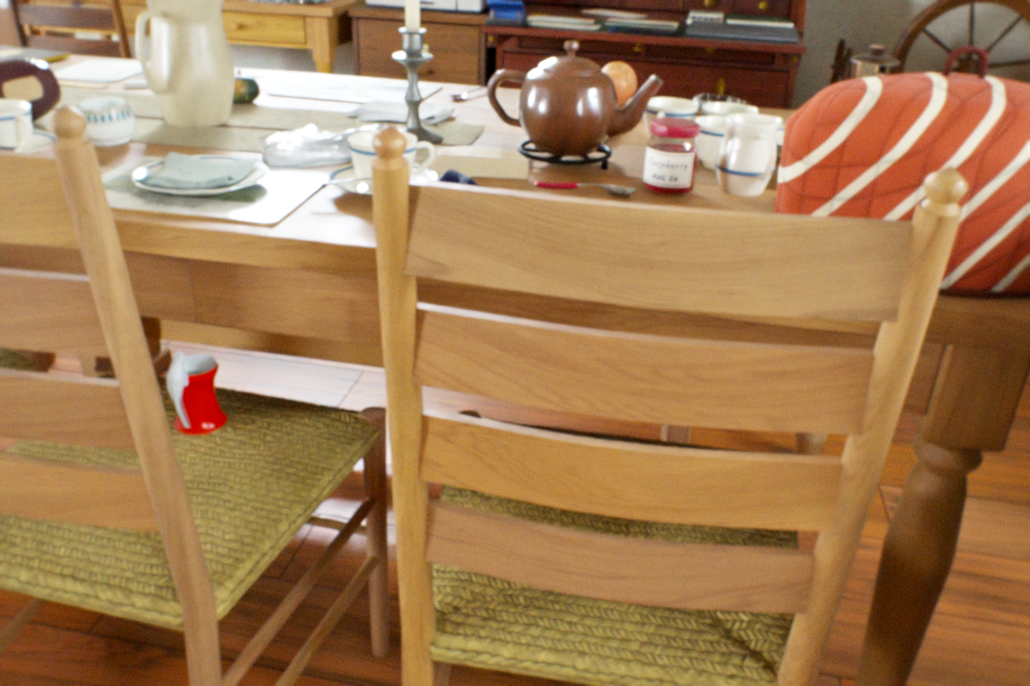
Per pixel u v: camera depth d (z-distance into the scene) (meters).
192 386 1.188
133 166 1.246
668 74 3.029
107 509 0.858
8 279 0.729
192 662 0.941
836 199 0.951
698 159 1.407
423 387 2.252
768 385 0.665
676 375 0.665
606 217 0.608
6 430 0.812
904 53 3.099
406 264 0.670
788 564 0.773
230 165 1.217
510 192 0.626
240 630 1.498
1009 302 0.935
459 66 3.157
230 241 1.047
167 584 0.954
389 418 0.756
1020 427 2.181
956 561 1.723
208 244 1.054
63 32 3.989
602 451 0.719
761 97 3.000
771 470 0.714
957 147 0.886
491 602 0.946
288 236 1.034
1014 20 3.008
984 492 1.931
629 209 0.603
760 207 1.196
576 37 2.689
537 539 0.789
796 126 0.974
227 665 1.430
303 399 2.178
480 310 1.077
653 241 0.609
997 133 0.881
